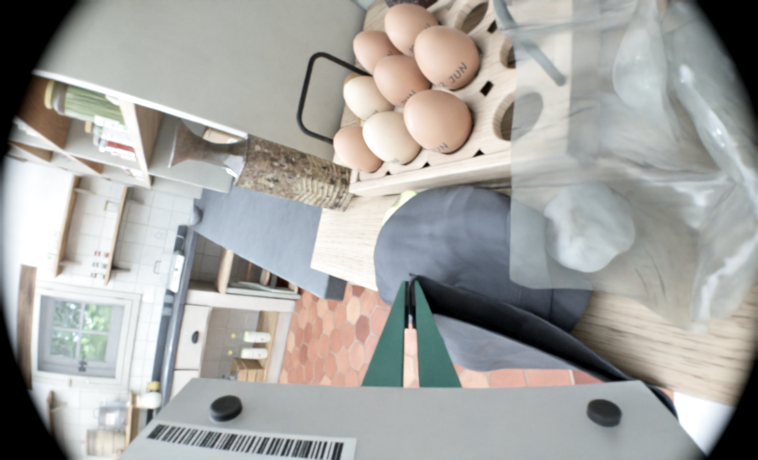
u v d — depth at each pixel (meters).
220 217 1.462
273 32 0.471
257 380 2.639
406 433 0.056
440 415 0.060
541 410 0.059
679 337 0.154
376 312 1.854
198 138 0.360
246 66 0.454
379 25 0.493
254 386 0.069
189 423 0.057
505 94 0.227
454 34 0.234
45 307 2.182
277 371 2.724
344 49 0.539
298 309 2.680
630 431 0.052
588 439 0.051
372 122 0.272
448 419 0.059
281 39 0.478
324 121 0.529
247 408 0.062
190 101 0.417
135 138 0.640
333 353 2.133
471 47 0.240
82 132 1.075
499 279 0.233
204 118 0.429
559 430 0.054
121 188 2.363
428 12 0.289
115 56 0.360
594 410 0.055
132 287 2.448
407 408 0.062
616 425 0.053
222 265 2.478
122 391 2.420
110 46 0.355
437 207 0.252
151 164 1.222
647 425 0.052
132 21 0.366
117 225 2.206
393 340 0.123
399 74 0.277
